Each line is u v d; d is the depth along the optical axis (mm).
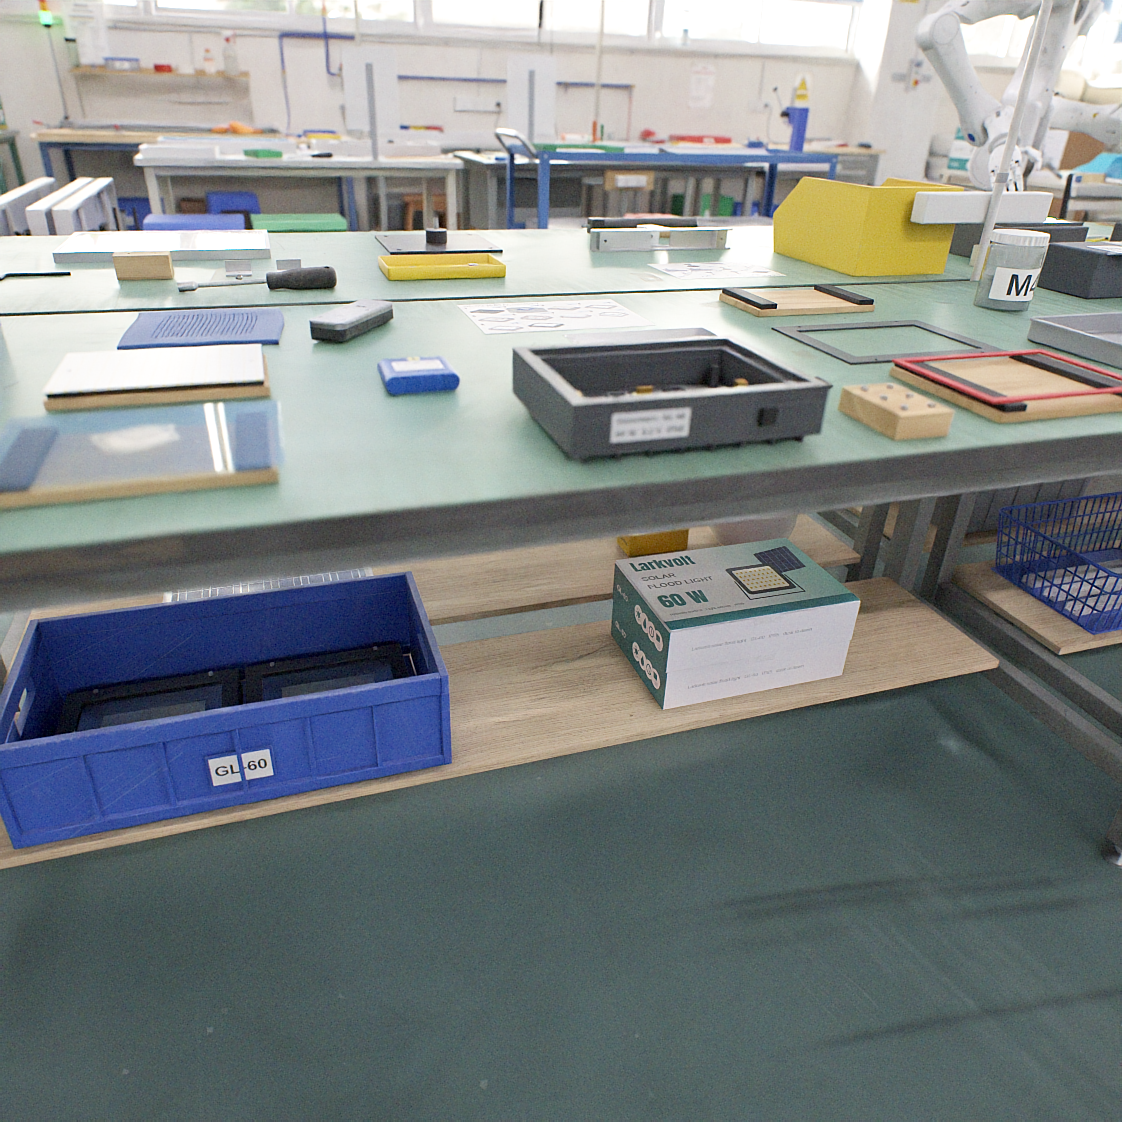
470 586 1681
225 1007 1090
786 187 7138
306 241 1698
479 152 4419
